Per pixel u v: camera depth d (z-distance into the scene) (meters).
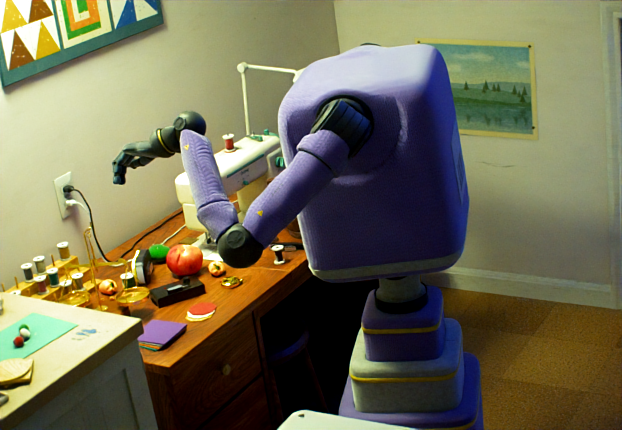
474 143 3.909
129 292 2.614
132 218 3.123
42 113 2.774
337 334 3.624
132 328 2.194
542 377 3.481
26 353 2.124
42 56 2.735
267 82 3.660
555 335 3.729
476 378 2.674
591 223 3.783
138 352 2.252
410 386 2.536
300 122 2.259
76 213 2.919
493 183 3.932
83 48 2.863
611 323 3.751
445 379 2.516
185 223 3.149
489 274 4.080
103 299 2.623
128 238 3.116
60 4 2.771
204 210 2.136
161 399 2.413
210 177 2.163
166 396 2.400
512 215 3.941
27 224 2.763
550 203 3.840
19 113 2.704
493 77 3.764
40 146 2.779
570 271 3.902
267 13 3.623
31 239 2.780
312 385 3.151
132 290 2.615
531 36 3.632
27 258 2.773
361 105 2.220
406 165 2.241
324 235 2.337
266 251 2.876
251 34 3.554
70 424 2.097
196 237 3.035
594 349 3.600
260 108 3.638
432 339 2.527
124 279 2.707
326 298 3.588
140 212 3.152
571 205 3.799
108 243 3.043
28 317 2.285
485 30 3.713
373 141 2.246
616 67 3.503
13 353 2.131
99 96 2.956
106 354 2.130
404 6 3.841
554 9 3.550
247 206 3.123
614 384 3.375
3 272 2.703
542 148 3.774
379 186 2.269
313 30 3.883
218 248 2.119
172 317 2.571
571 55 3.582
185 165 2.191
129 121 3.074
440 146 2.241
